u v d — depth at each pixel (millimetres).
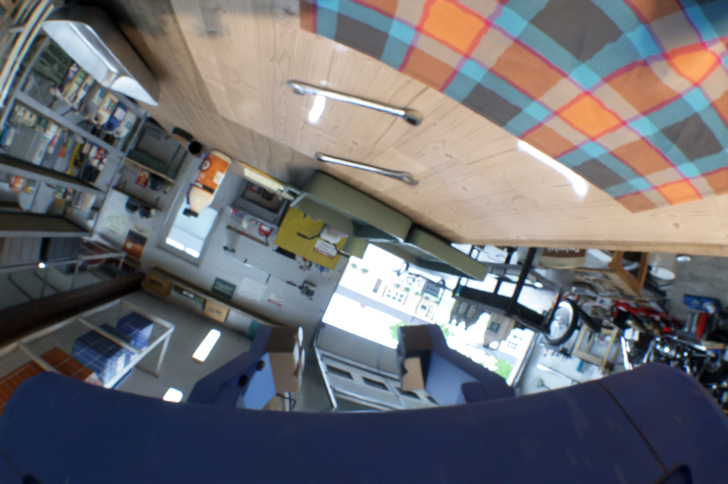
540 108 171
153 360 2961
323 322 5565
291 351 93
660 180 154
